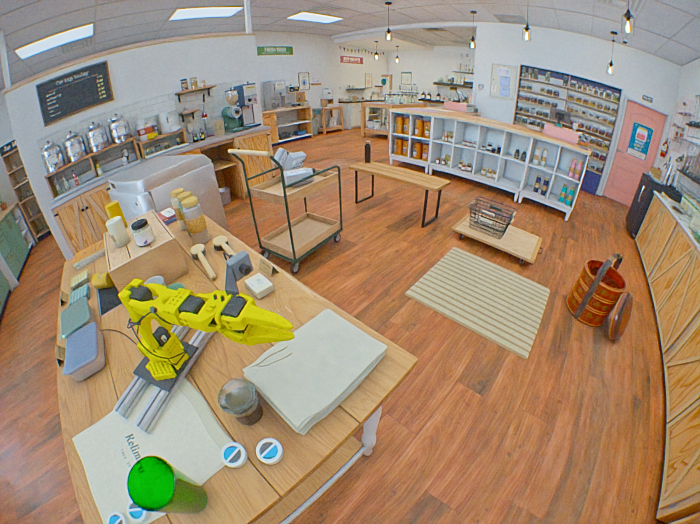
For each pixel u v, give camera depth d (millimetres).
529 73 3679
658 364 1164
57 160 1702
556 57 3261
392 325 1712
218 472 401
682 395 769
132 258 724
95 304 763
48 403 1051
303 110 6649
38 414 963
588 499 707
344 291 1981
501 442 1055
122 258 729
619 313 1291
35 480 630
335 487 961
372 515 857
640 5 968
